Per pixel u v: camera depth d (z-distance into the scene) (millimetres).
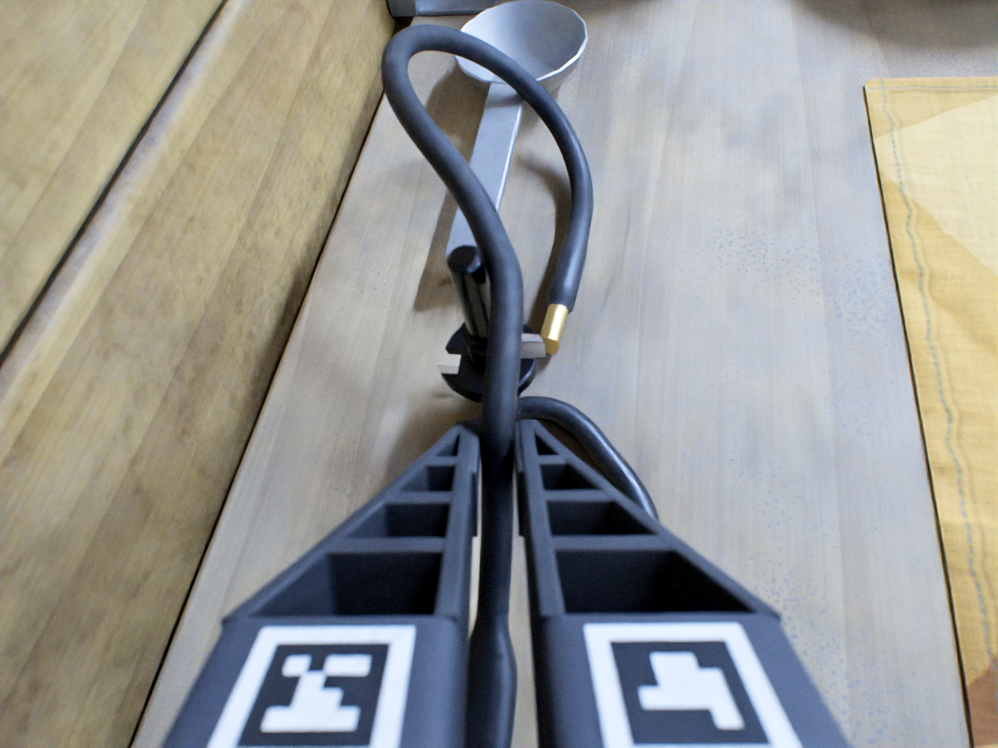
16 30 123
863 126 220
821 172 213
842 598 150
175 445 178
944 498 156
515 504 172
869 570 152
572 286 190
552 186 227
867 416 170
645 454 174
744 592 80
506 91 228
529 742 144
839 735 61
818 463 166
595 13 273
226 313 195
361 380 199
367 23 271
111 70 146
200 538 193
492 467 136
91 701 157
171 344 173
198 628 168
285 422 195
